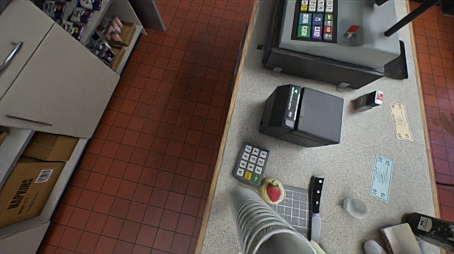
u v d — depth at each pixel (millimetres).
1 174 814
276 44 502
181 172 1324
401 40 646
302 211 463
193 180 1311
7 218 917
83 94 1119
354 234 454
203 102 1510
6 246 878
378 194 487
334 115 397
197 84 1560
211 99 1522
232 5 1873
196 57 1647
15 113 786
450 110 1606
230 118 536
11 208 925
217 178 482
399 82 607
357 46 433
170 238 1189
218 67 1626
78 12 1078
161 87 1534
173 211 1240
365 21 446
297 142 485
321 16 476
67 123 1054
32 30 777
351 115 559
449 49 1832
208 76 1591
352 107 568
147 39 1683
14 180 908
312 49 473
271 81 583
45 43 839
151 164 1331
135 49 1642
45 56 852
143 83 1537
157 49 1654
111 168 1308
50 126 956
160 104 1485
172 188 1286
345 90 587
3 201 882
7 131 875
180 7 1828
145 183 1288
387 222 467
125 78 1544
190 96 1521
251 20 661
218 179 480
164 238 1187
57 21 1096
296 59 506
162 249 1168
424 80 1694
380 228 462
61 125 1019
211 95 1534
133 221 1209
